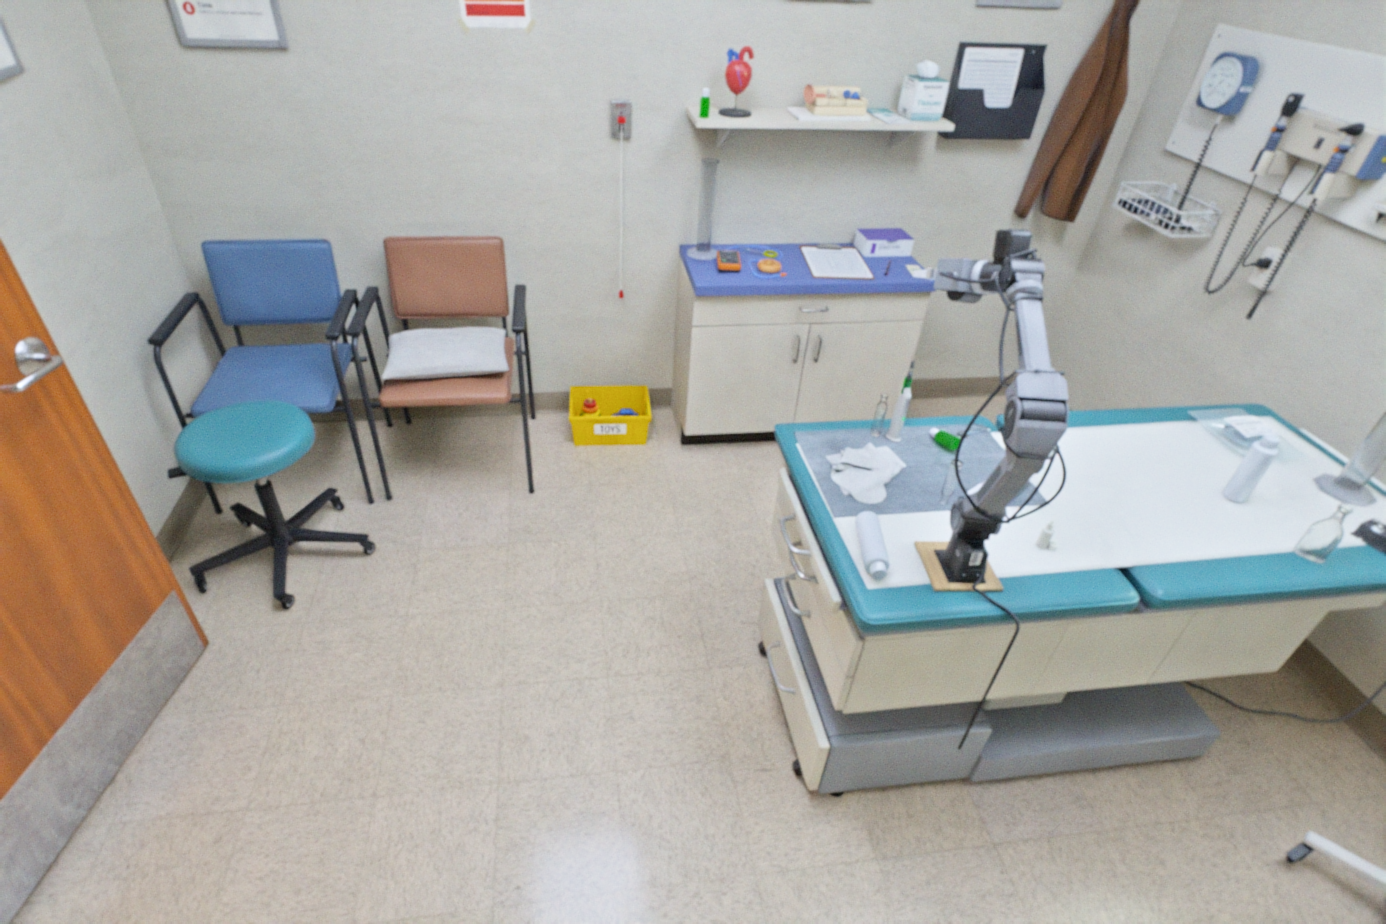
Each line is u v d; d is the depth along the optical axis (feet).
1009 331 11.137
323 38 7.729
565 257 9.506
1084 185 9.439
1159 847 6.154
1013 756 6.251
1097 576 5.036
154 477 8.052
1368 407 6.895
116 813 5.996
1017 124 9.004
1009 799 6.430
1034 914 5.698
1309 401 7.436
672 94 8.514
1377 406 6.818
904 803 6.359
